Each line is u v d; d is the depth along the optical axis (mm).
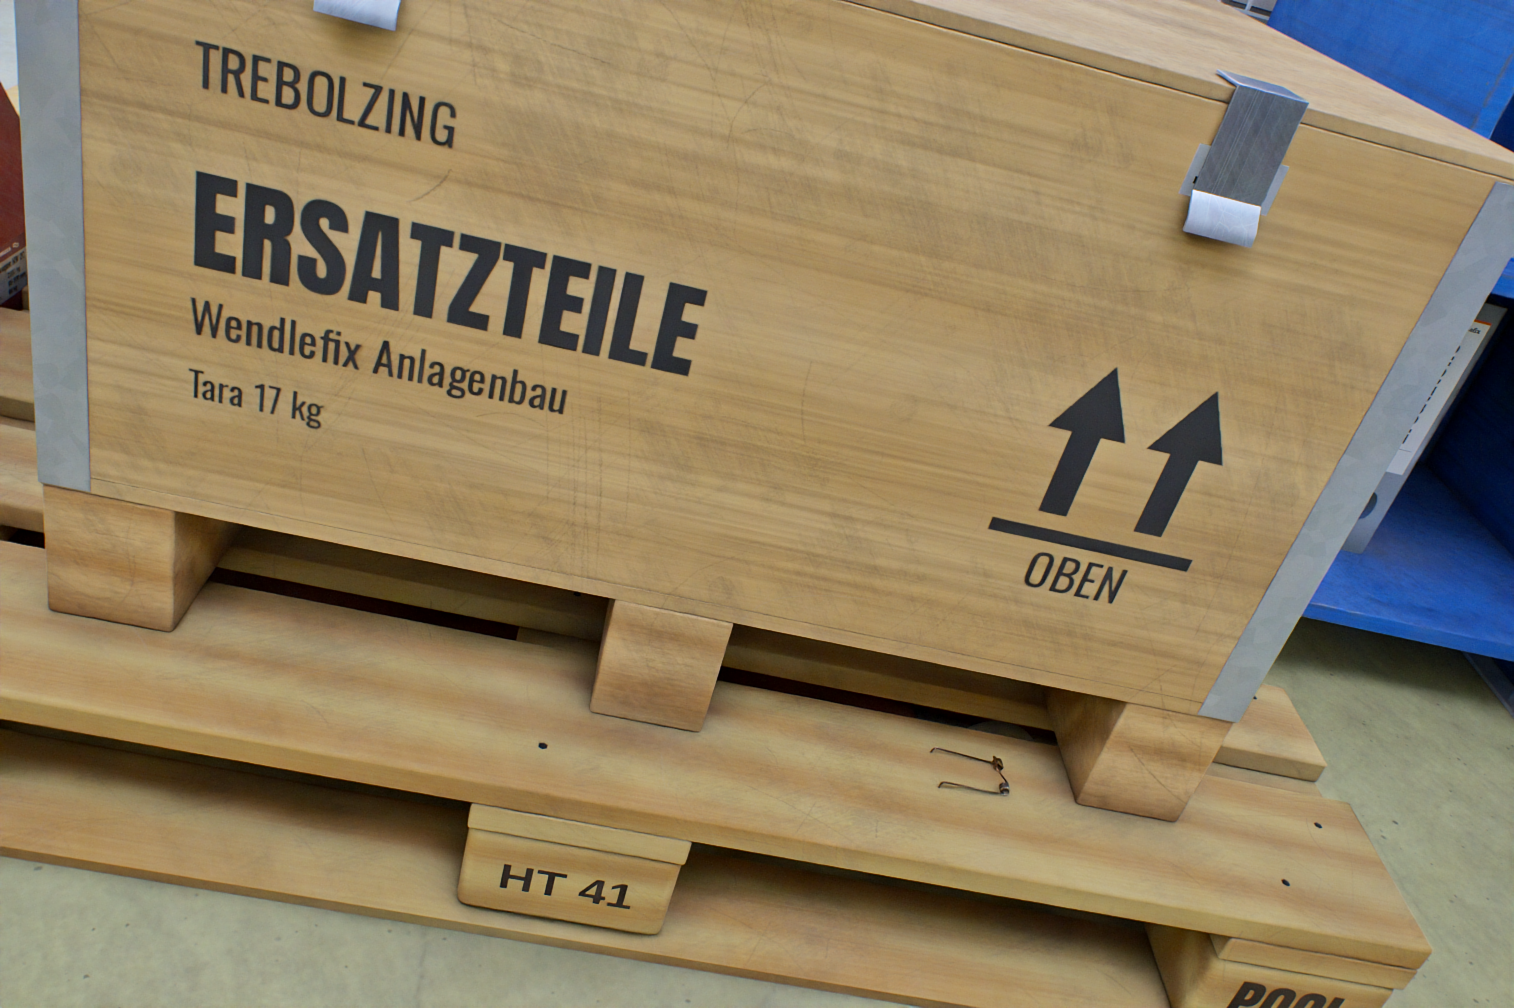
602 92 642
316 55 633
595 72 637
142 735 760
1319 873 901
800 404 734
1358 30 1261
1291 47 924
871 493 765
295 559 919
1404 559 1462
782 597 805
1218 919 844
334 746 773
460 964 828
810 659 970
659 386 728
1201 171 661
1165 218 676
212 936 801
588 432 743
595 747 828
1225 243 683
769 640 978
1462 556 1511
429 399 732
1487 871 1188
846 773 868
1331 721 1346
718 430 743
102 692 764
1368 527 1426
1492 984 1056
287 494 766
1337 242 683
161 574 796
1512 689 1496
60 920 785
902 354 717
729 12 622
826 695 1032
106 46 631
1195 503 769
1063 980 915
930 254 687
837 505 769
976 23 627
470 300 700
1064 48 633
